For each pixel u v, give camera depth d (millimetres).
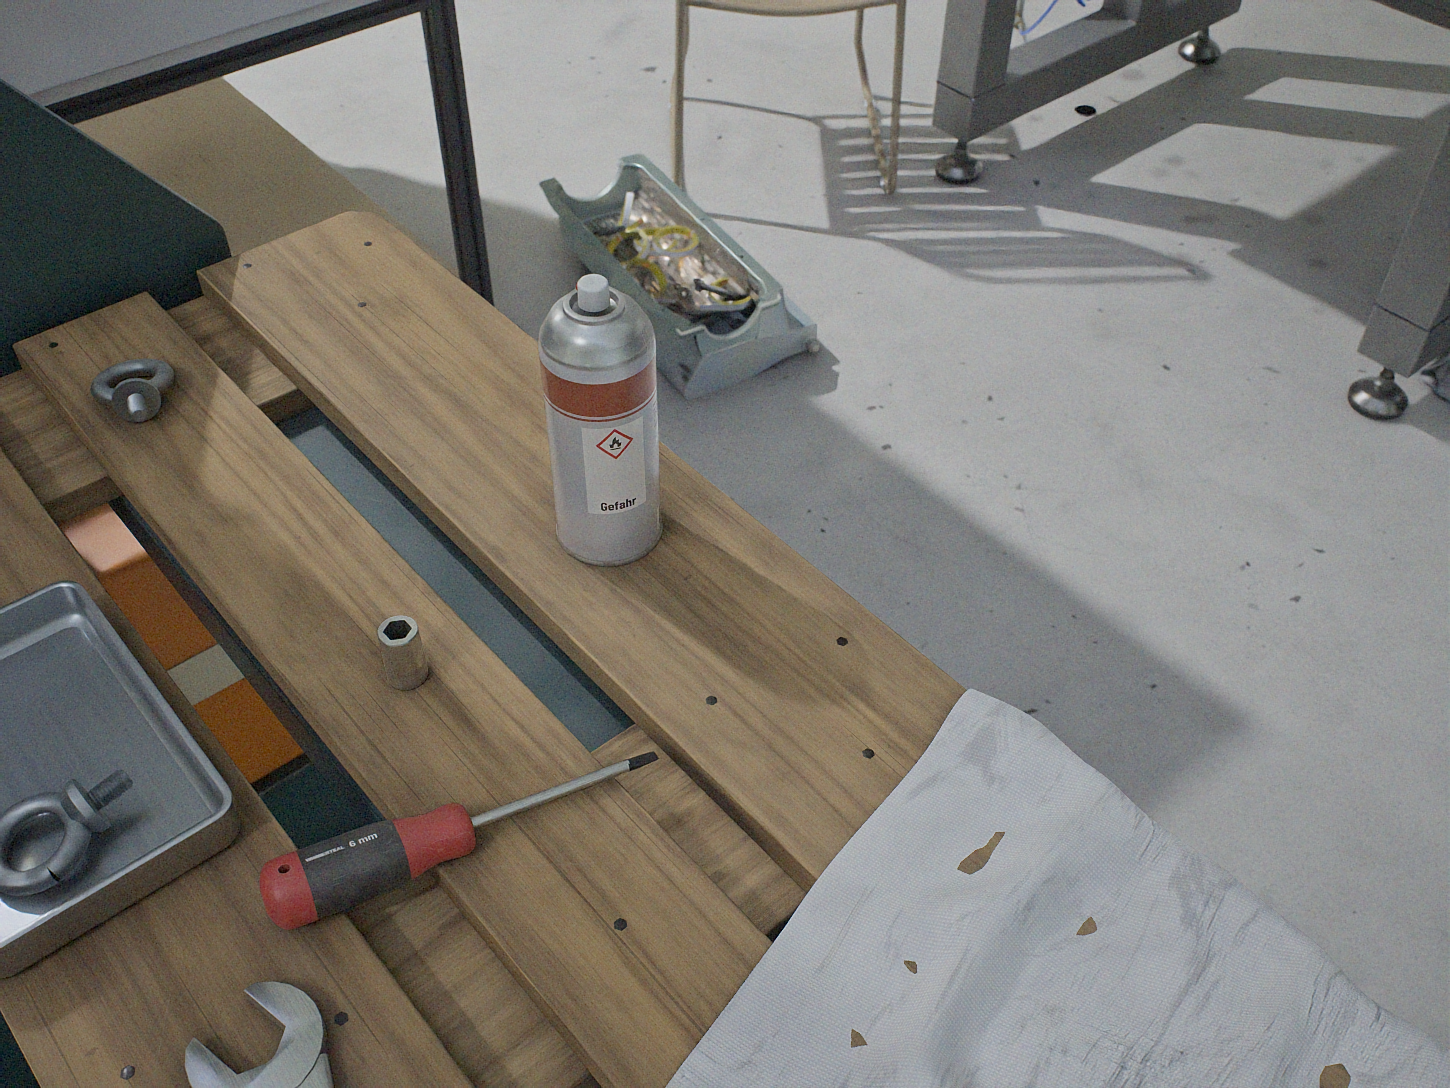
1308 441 2424
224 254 1077
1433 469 2377
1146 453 2398
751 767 740
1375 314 2358
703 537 859
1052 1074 620
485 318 1012
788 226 2878
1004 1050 631
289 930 671
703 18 3537
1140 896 684
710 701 770
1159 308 2692
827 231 2866
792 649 797
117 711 756
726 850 729
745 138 3124
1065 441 2418
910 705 769
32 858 692
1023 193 2975
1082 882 686
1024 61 2945
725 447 2399
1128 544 2245
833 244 2834
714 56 3394
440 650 794
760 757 744
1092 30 3048
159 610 1280
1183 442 2419
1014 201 2953
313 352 983
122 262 1025
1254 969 658
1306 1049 629
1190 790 1915
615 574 836
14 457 936
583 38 3454
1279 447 2413
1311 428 2448
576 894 686
